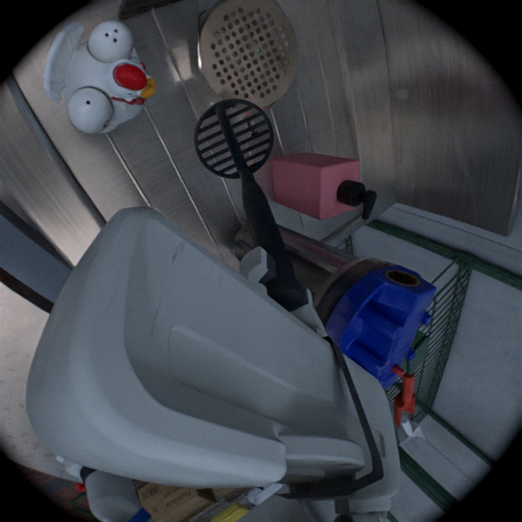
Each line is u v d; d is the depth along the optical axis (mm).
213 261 103
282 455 66
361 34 419
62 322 59
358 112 487
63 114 290
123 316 58
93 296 57
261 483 67
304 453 80
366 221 631
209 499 1803
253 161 438
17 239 808
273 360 102
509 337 590
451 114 432
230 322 93
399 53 441
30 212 304
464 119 417
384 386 267
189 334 80
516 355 591
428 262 712
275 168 452
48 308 516
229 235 476
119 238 71
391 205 654
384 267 261
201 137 384
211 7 266
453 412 972
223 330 89
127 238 73
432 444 1285
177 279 84
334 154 518
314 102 449
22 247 825
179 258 89
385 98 505
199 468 53
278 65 333
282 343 112
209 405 68
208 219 444
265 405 90
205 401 69
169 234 91
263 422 81
